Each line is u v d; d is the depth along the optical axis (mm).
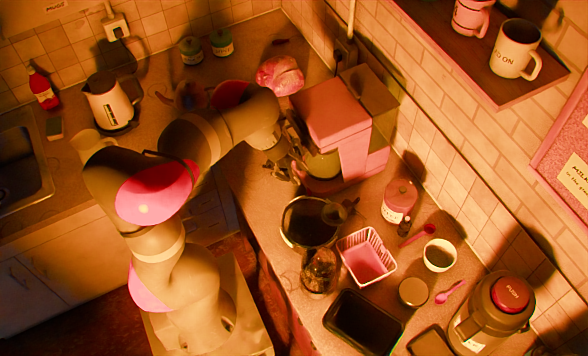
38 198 1839
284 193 1823
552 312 1407
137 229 1118
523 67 988
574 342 1364
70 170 1908
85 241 2072
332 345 1526
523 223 1386
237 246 2719
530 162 1227
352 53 1839
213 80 2136
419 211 1766
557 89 1078
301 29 2263
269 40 2259
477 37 1084
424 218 1751
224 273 1772
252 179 1859
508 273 1257
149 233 1126
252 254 2691
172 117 2033
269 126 1324
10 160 2136
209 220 2412
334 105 1577
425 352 1501
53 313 2377
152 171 999
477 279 1624
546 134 1166
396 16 1541
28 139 2098
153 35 2163
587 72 961
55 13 1531
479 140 1419
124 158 1007
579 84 992
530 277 1441
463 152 1518
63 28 1931
